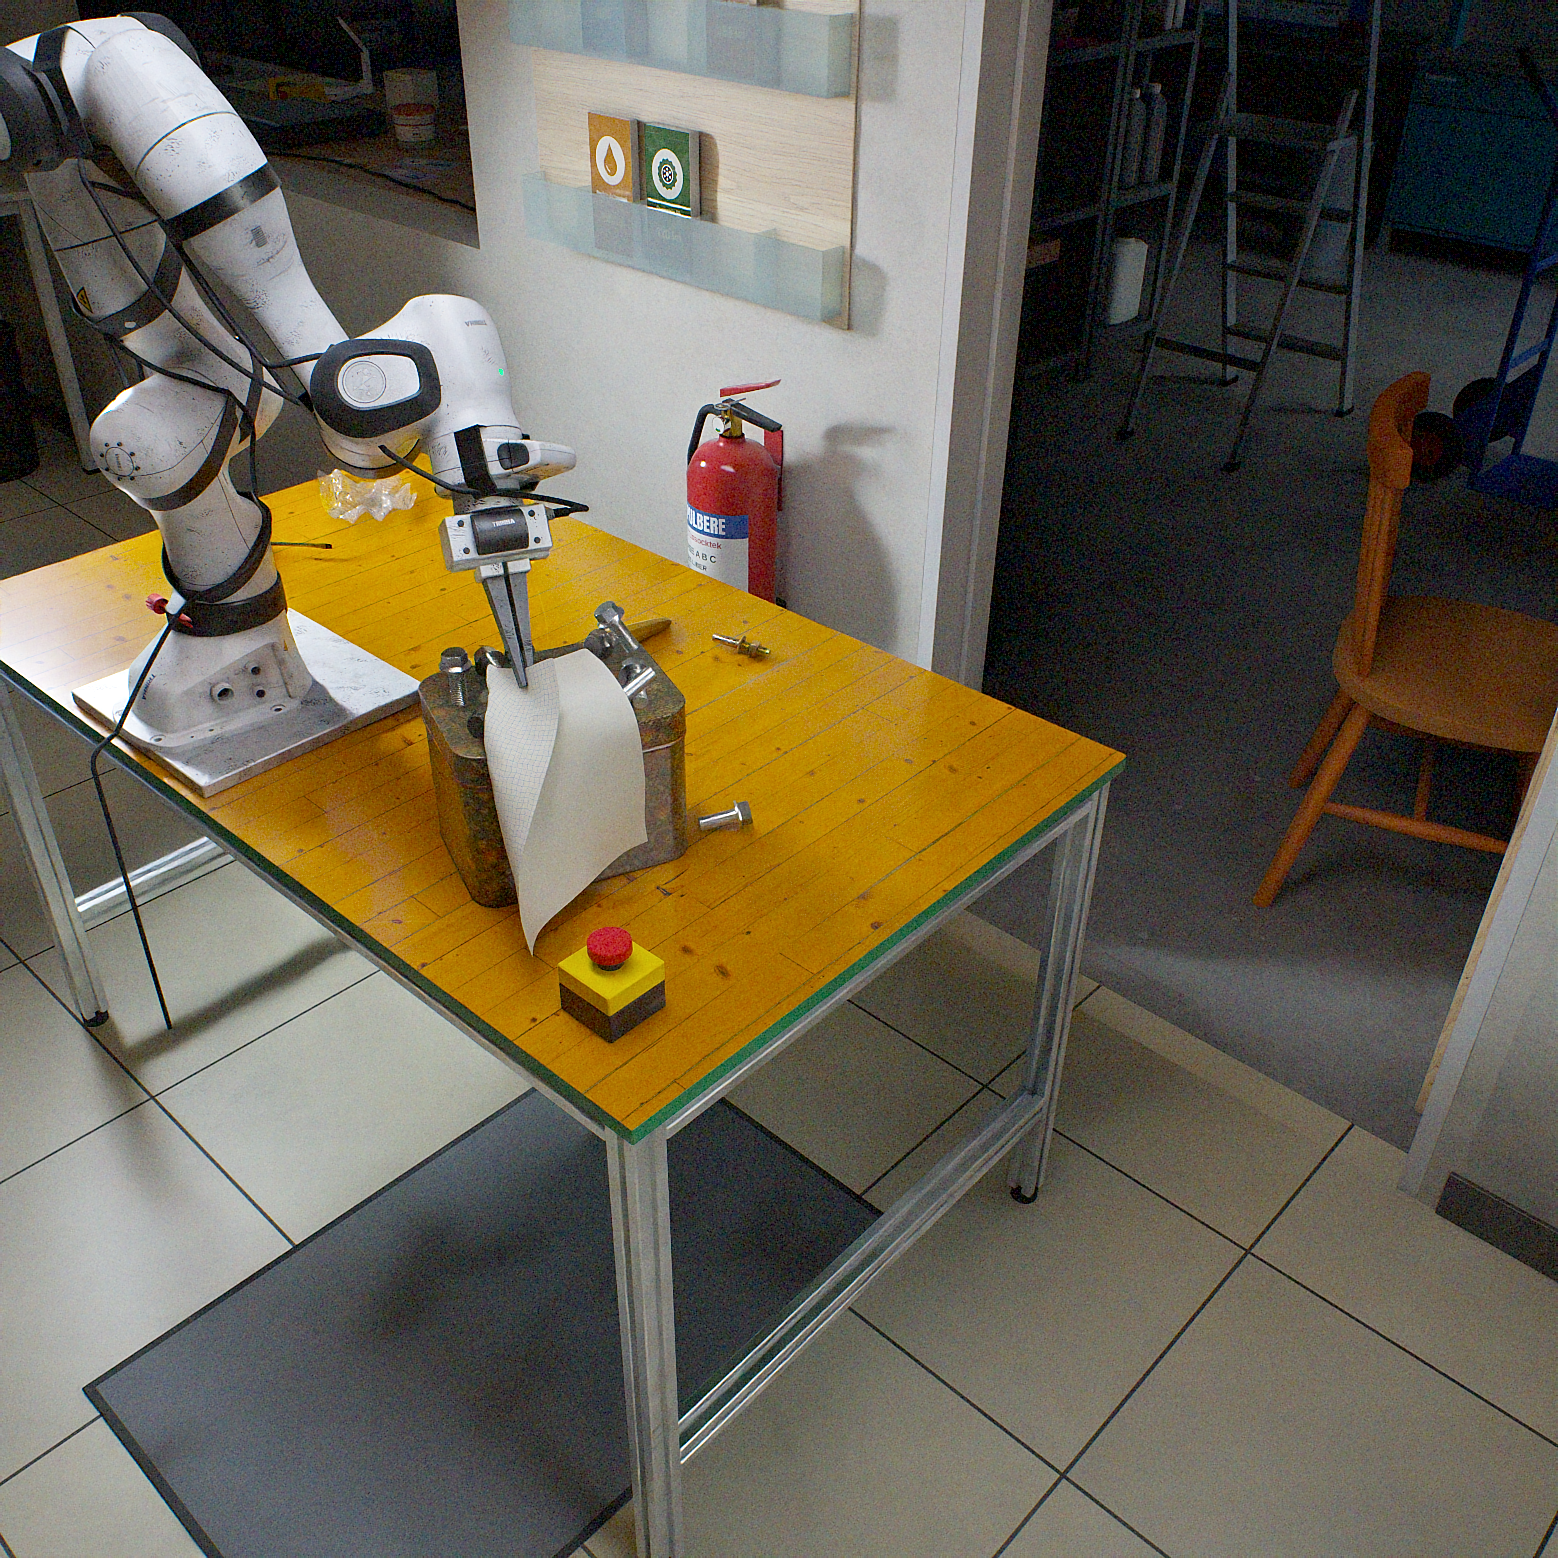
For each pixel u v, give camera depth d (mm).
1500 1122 1969
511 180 2587
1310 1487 1756
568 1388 1843
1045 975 1874
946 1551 1685
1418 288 6065
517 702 1373
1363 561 2426
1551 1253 1989
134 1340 1896
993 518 2320
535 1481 1741
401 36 7310
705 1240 2034
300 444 3500
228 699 1666
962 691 1818
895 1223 1807
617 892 1478
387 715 1747
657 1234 1341
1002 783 1651
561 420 2765
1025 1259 2022
